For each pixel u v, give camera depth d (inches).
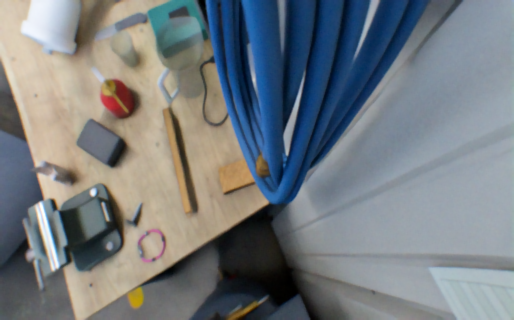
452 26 9.43
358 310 29.16
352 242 24.09
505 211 10.13
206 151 40.58
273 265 72.08
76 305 36.72
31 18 38.18
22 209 63.85
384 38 8.52
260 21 5.90
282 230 57.51
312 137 11.90
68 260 33.23
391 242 17.96
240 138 25.52
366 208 19.48
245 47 23.48
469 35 9.05
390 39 8.70
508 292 11.16
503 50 8.41
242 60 24.28
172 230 38.55
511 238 10.35
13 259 71.29
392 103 13.32
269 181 23.67
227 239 72.96
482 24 8.64
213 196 39.46
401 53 12.98
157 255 37.94
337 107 11.93
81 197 38.53
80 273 37.39
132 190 39.39
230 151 40.65
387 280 20.43
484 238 11.31
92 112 41.24
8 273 70.75
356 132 17.19
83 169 39.77
